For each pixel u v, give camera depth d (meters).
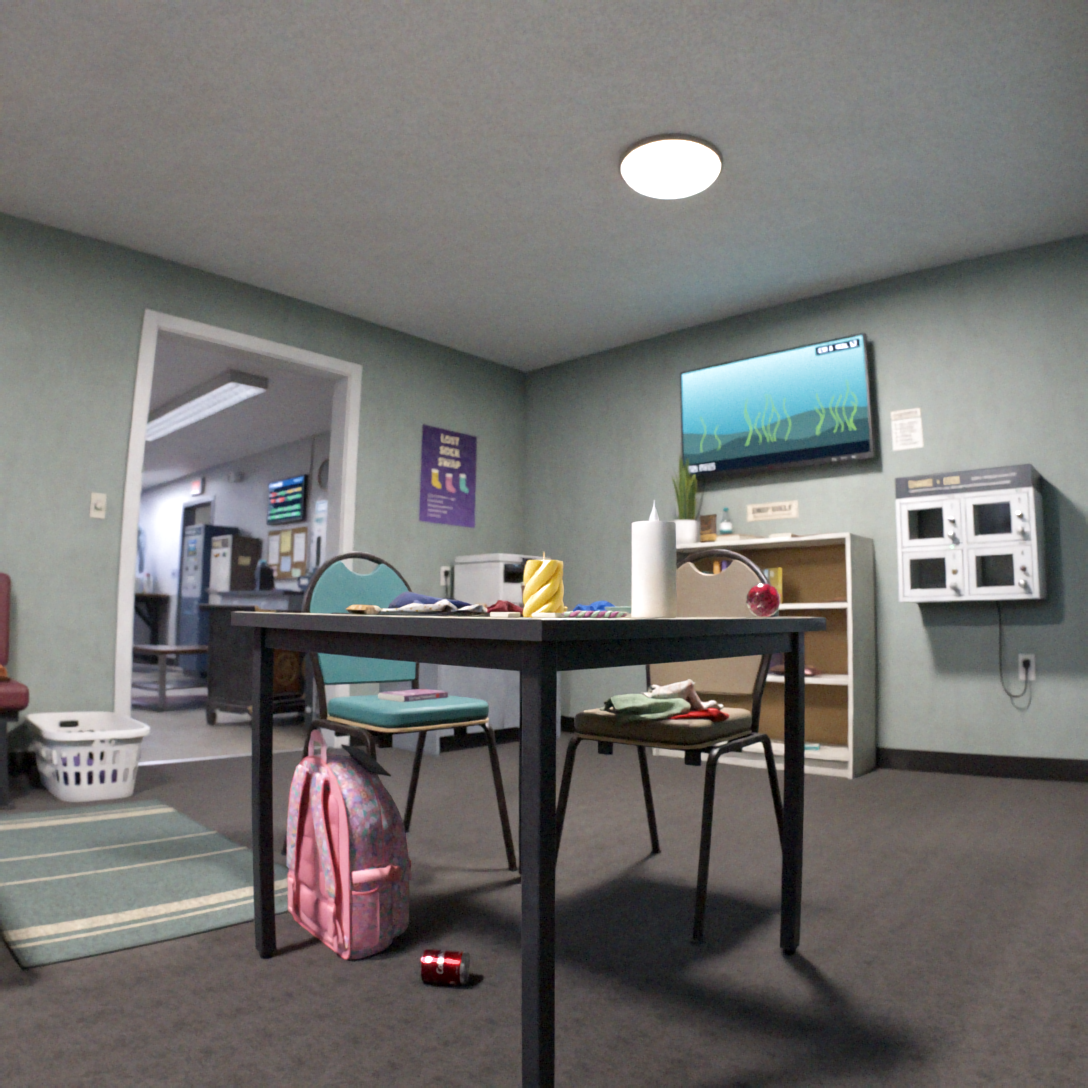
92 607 3.148
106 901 1.644
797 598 3.892
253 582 7.673
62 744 2.510
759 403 4.050
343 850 1.515
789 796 1.572
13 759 2.814
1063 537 3.081
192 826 2.365
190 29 1.983
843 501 3.792
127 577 3.268
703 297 4.072
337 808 1.540
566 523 5.012
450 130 2.596
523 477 5.309
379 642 1.264
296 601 6.409
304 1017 1.227
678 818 2.714
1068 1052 1.016
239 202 3.023
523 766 1.009
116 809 2.475
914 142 2.562
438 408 4.780
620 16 2.027
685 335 4.533
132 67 2.117
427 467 4.675
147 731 2.746
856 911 1.750
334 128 2.553
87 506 3.165
